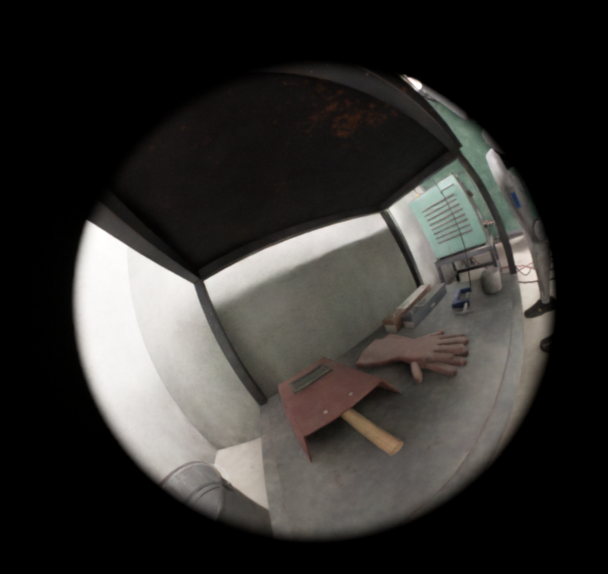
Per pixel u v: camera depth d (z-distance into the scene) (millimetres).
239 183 255
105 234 214
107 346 190
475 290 416
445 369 241
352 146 256
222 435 513
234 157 176
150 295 484
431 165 376
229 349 519
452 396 179
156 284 501
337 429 276
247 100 70
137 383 282
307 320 705
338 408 251
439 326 423
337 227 795
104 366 144
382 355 447
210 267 523
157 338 481
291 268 706
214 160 156
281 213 488
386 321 610
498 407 79
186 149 97
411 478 85
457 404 155
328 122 163
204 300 507
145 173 76
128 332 347
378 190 582
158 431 237
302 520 62
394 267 883
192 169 142
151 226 175
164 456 170
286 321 679
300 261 721
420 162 364
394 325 578
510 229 484
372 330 795
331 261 764
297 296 703
